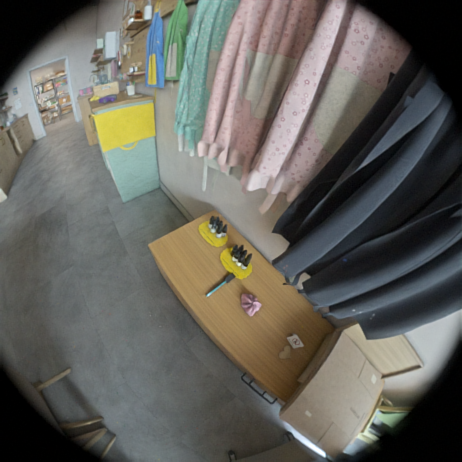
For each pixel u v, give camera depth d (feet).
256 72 0.907
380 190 0.615
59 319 2.047
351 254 1.118
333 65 0.529
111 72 3.787
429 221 0.490
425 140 0.296
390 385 1.056
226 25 0.767
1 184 2.804
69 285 2.588
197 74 1.299
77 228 3.524
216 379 2.197
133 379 1.871
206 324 1.787
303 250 1.292
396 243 0.749
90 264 3.056
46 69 5.869
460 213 0.248
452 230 0.309
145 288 3.081
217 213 2.970
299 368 1.508
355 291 1.084
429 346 0.569
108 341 2.194
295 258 1.418
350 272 1.118
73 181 4.627
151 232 3.971
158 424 1.371
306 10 0.336
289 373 1.464
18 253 2.398
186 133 2.018
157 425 1.350
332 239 1.035
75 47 4.075
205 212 3.498
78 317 2.258
